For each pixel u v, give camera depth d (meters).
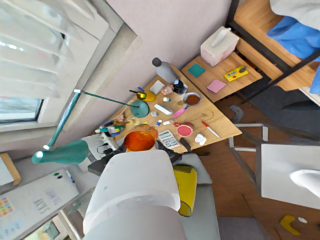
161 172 0.113
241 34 0.384
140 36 0.295
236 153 0.873
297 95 0.813
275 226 1.116
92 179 0.895
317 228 0.963
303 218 0.991
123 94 0.560
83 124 0.677
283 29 0.304
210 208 0.658
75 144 0.329
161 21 0.284
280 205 1.048
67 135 0.721
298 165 0.389
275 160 0.416
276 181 0.431
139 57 0.367
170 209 0.070
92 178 0.900
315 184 0.333
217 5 0.322
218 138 0.470
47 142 0.669
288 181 0.414
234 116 1.031
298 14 0.243
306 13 0.231
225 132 0.451
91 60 0.355
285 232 1.087
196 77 0.555
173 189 0.092
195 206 0.704
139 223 0.055
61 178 0.762
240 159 0.770
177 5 0.265
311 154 0.367
